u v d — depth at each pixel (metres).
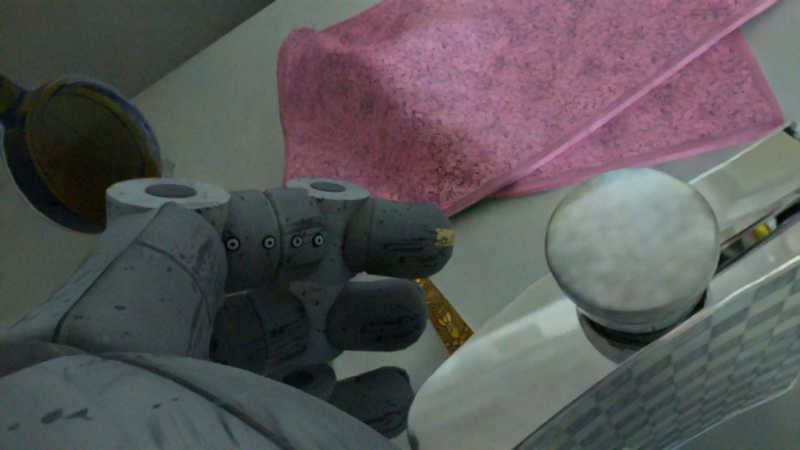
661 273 0.066
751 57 0.223
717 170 0.078
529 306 0.088
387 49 0.272
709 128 0.217
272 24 0.426
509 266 0.233
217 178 0.361
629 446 0.132
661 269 0.066
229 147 0.371
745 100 0.216
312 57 0.299
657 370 0.091
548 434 0.085
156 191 0.115
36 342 0.056
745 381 0.134
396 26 0.317
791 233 0.075
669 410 0.123
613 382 0.084
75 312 0.062
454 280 0.242
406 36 0.278
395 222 0.144
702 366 0.104
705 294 0.076
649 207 0.070
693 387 0.115
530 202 0.244
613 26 0.259
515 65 0.275
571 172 0.236
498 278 0.233
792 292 0.088
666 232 0.068
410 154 0.265
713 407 0.146
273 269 0.129
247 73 0.407
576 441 0.099
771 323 0.099
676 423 0.140
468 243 0.248
